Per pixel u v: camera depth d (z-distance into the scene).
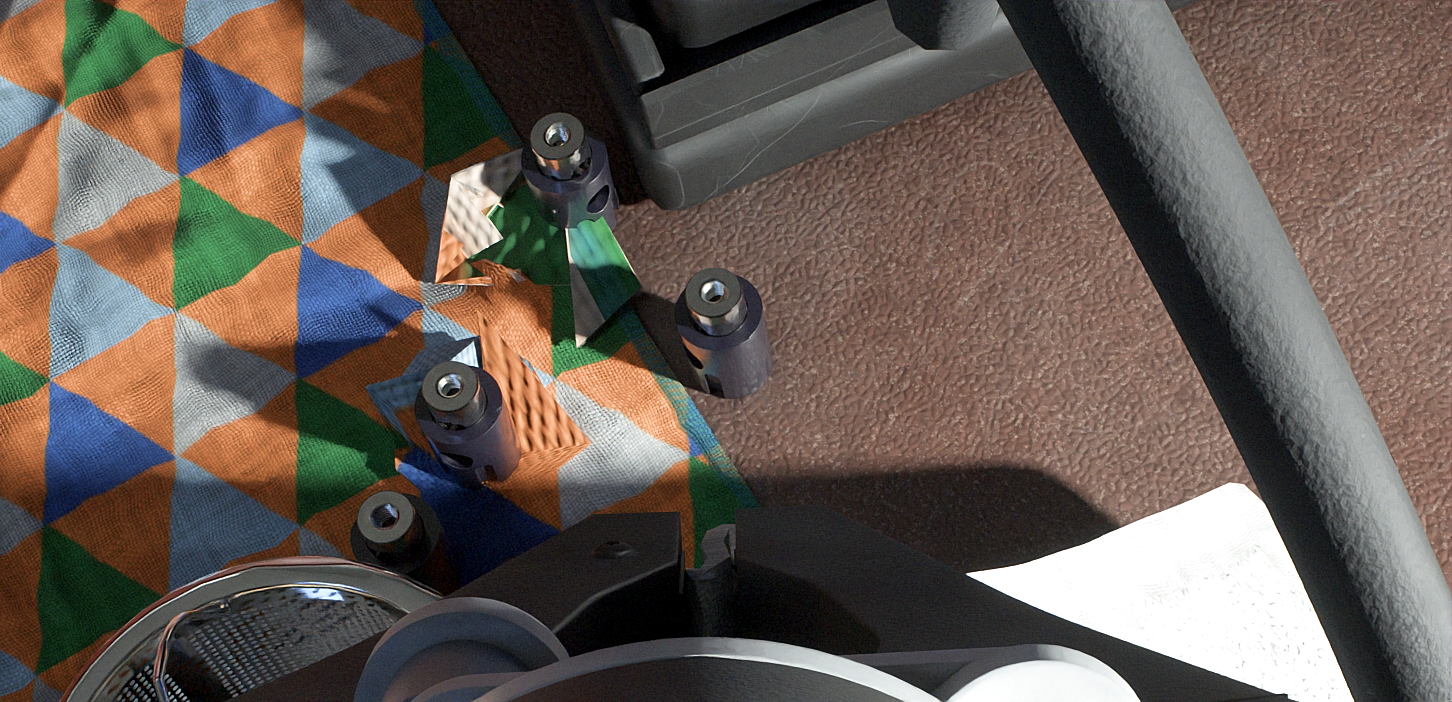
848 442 0.465
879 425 0.466
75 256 0.494
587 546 0.265
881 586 0.246
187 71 0.507
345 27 0.506
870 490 0.461
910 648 0.227
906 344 0.471
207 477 0.475
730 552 0.276
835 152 0.486
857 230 0.480
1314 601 0.107
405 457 0.468
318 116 0.500
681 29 0.452
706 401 0.471
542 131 0.464
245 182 0.496
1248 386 0.102
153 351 0.485
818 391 0.469
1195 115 0.097
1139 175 0.098
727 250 0.481
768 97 0.462
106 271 0.492
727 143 0.466
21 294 0.492
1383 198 0.471
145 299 0.489
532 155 0.470
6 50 0.513
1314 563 0.105
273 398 0.479
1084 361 0.466
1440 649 0.106
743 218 0.483
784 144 0.471
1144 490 0.456
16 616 0.469
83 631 0.467
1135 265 0.472
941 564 0.252
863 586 0.246
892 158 0.485
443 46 0.502
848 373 0.470
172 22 0.511
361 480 0.471
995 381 0.466
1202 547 0.411
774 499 0.463
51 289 0.492
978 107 0.487
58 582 0.471
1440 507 0.449
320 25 0.507
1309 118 0.478
